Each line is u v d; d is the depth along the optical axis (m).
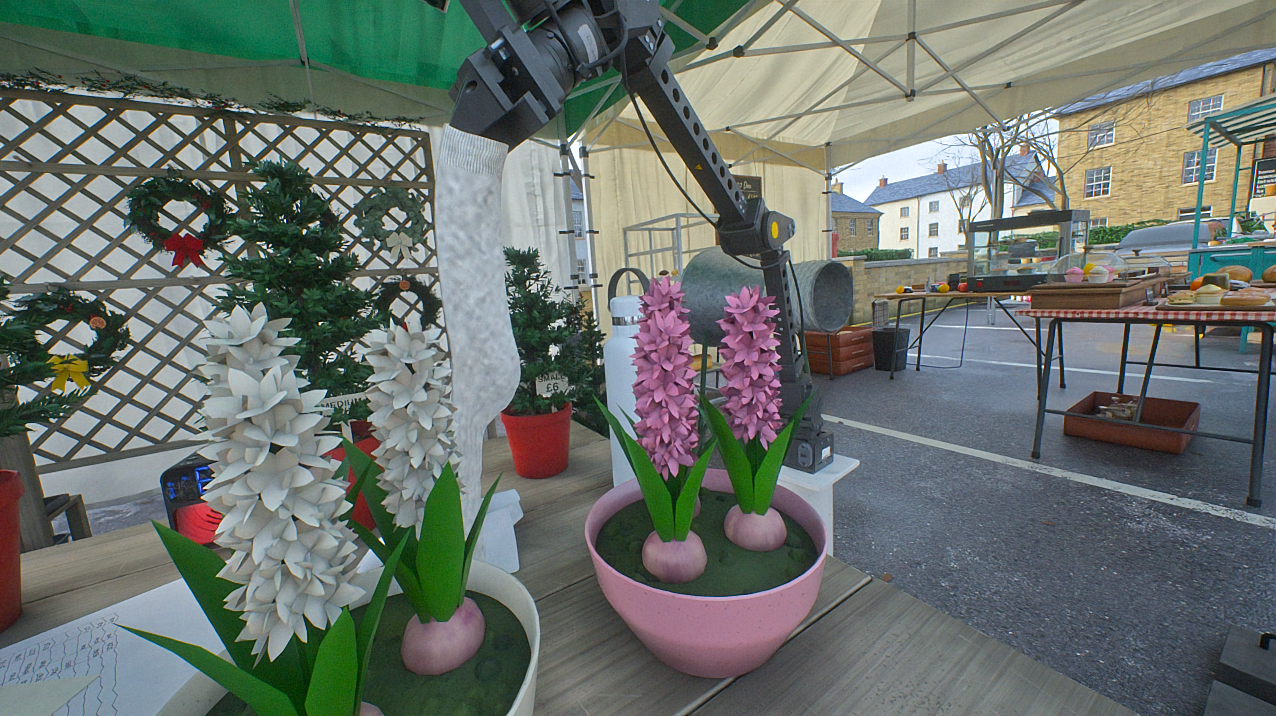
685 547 0.288
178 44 2.076
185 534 0.497
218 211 2.038
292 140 2.321
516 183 2.953
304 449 0.165
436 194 0.351
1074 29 2.820
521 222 2.989
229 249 2.220
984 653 0.295
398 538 0.247
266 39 2.165
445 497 0.200
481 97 0.346
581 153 3.139
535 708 0.280
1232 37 2.525
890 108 3.903
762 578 0.281
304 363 0.455
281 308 0.447
